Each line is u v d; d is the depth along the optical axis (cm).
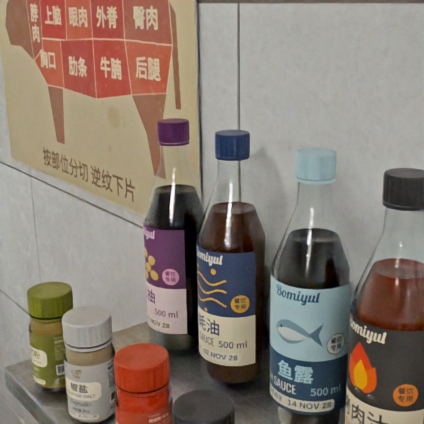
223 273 65.3
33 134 122.1
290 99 69.9
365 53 61.3
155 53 86.7
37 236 131.2
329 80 65.3
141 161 94.5
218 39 77.2
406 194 48.3
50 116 115.1
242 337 67.2
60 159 115.2
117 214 104.0
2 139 136.1
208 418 47.1
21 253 139.8
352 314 52.3
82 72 103.1
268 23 70.3
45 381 68.7
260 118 74.1
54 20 107.2
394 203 48.9
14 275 145.7
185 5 79.9
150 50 87.5
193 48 80.3
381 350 50.3
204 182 84.6
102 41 96.7
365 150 63.4
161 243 71.9
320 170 55.5
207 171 83.6
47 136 117.5
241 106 76.2
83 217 113.6
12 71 124.2
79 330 60.7
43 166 121.3
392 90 59.7
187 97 83.1
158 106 88.5
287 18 68.1
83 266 117.2
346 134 64.9
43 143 119.4
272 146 73.4
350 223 66.6
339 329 58.1
